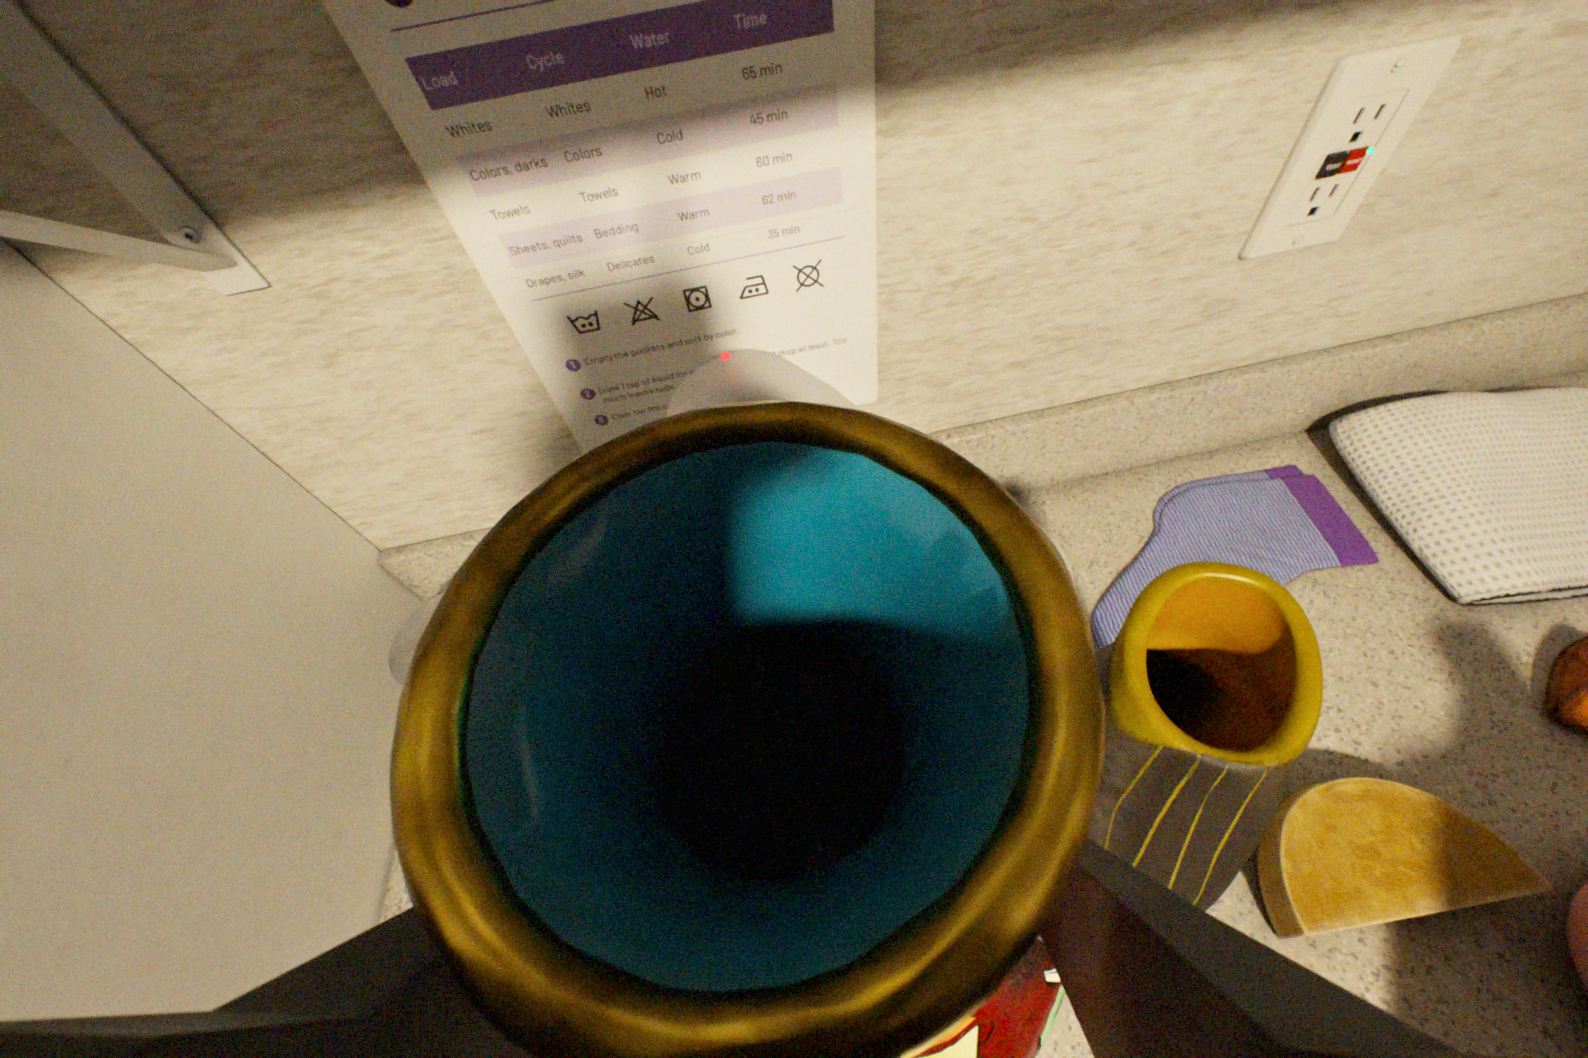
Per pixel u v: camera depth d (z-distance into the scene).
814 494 0.089
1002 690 0.066
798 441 0.086
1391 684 0.403
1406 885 0.313
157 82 0.236
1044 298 0.397
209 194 0.268
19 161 0.247
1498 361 0.518
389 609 0.462
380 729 0.426
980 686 0.069
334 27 0.233
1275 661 0.255
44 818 0.238
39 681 0.246
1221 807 0.244
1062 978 0.092
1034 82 0.294
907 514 0.082
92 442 0.284
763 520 0.093
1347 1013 0.059
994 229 0.351
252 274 0.293
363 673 0.421
